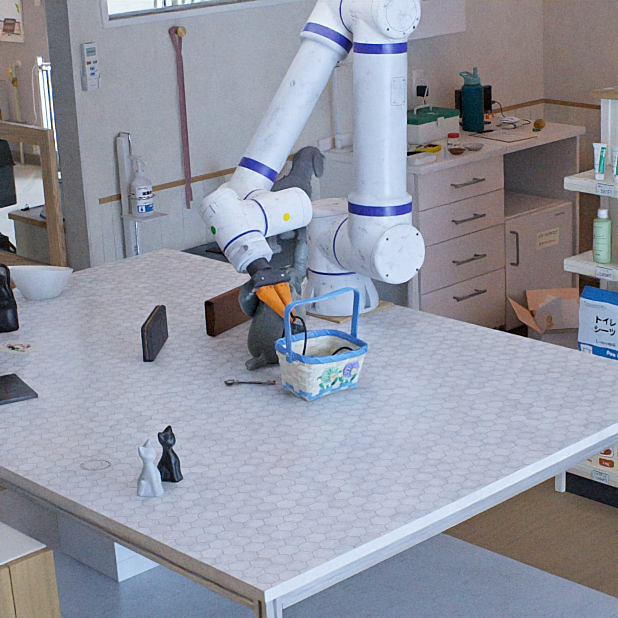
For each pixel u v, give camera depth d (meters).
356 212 3.666
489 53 6.539
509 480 2.871
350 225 3.700
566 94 6.762
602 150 4.296
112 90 5.195
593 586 4.106
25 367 3.598
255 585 2.481
